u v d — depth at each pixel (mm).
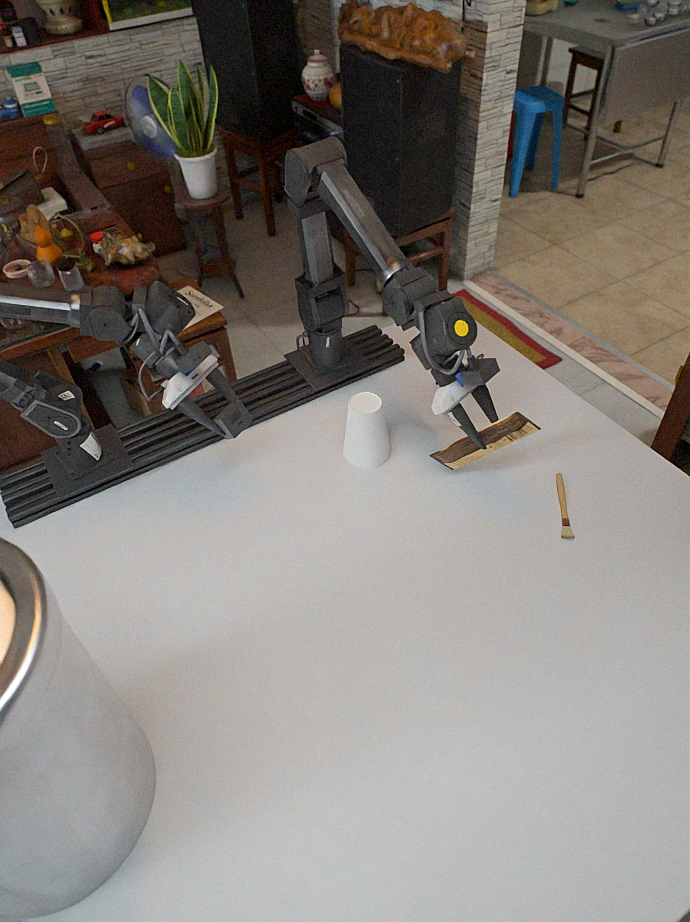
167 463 1229
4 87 2767
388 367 1390
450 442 1228
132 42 2912
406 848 768
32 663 532
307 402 1327
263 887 748
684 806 783
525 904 724
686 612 959
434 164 2414
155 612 1007
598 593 989
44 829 617
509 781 812
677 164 3711
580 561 1030
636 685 888
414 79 2134
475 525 1090
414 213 2476
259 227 3452
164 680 929
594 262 3035
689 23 3081
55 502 1147
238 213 3493
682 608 964
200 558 1073
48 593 585
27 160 2777
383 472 1184
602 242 3156
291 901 737
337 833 782
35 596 573
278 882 751
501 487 1144
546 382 1332
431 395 1323
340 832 783
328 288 1226
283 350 2692
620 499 1112
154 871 765
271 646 957
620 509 1097
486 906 724
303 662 937
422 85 2172
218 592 1026
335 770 832
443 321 940
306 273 1215
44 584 588
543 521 1088
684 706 865
